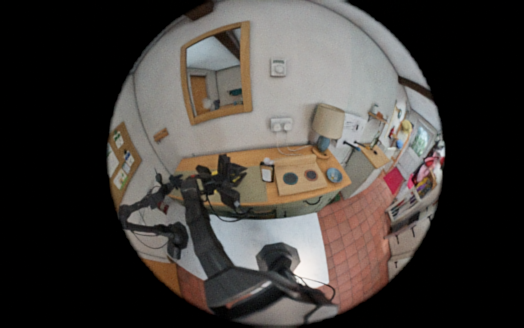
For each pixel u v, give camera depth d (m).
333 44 0.244
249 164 0.656
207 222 0.101
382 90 0.411
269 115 0.633
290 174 0.564
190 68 0.248
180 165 0.625
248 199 0.465
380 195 0.999
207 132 0.622
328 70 0.418
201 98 0.433
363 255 0.362
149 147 0.411
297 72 0.444
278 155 0.724
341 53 0.287
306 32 0.208
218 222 0.393
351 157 1.034
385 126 0.780
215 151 0.751
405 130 0.560
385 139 0.992
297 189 0.490
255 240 0.346
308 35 0.226
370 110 0.622
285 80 0.480
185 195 0.110
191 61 0.213
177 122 0.476
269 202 0.457
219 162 0.260
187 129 0.550
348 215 0.947
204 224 0.088
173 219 0.294
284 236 0.366
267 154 0.733
